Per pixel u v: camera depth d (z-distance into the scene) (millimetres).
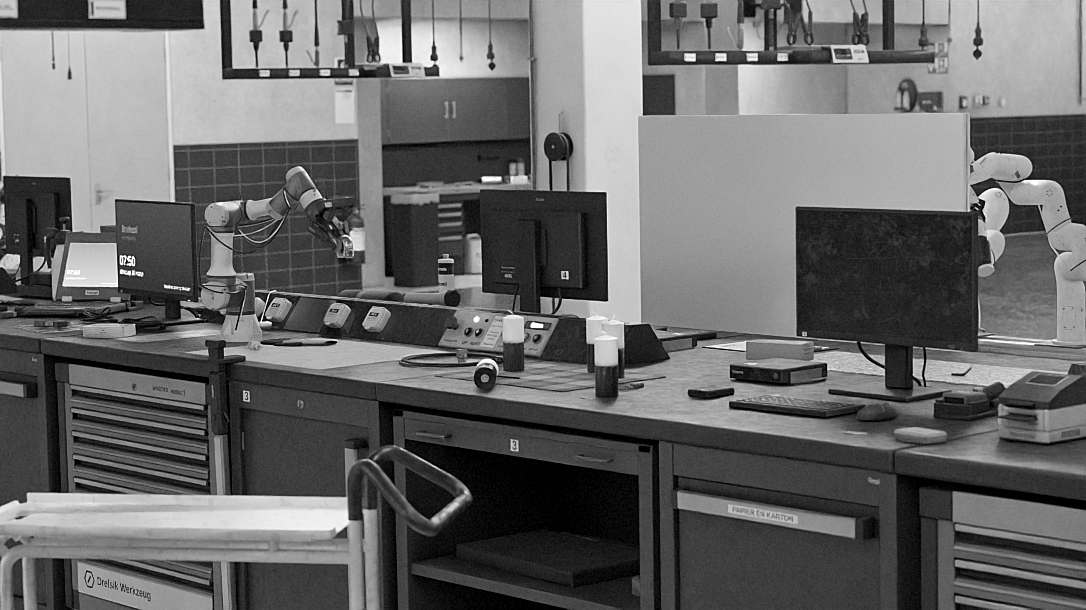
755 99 25257
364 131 20385
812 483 4723
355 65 14411
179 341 6868
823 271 5459
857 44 11695
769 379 5604
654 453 5098
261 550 4327
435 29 22121
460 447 5592
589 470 6075
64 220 8135
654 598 5126
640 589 5155
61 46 17475
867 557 4642
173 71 18183
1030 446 4555
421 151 22056
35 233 8934
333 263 19404
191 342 6833
